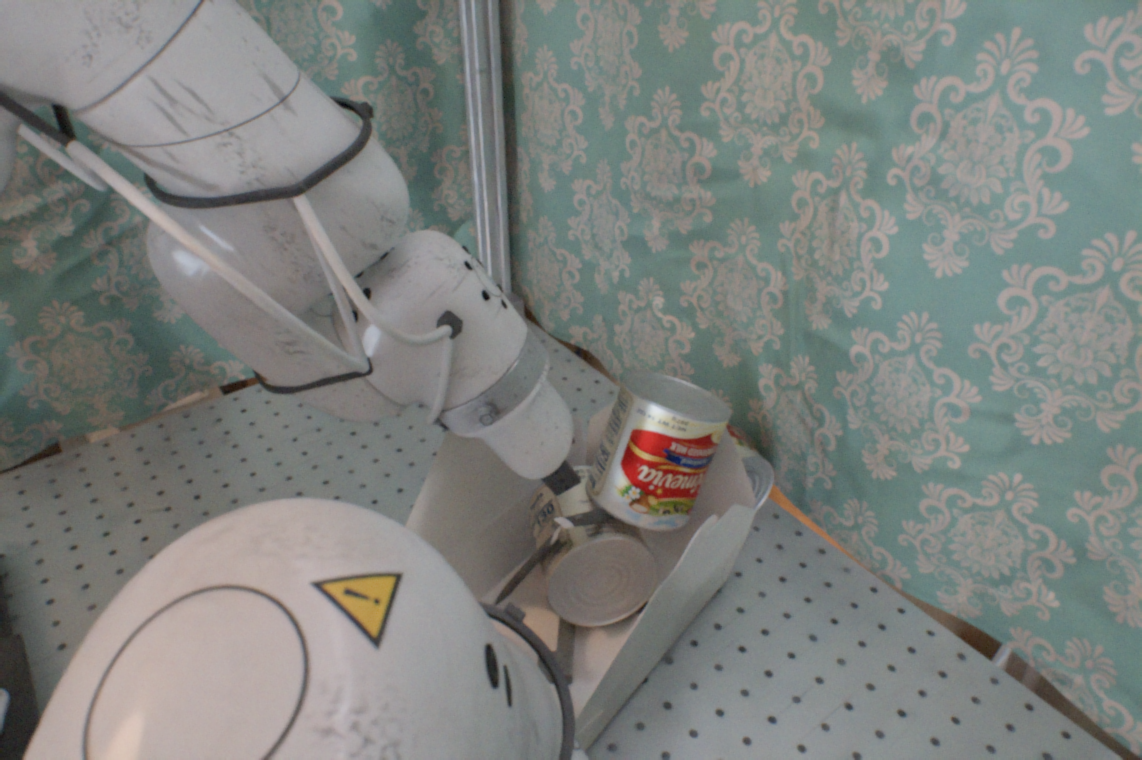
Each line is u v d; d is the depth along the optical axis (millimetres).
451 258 417
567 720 241
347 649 119
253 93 310
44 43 268
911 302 522
